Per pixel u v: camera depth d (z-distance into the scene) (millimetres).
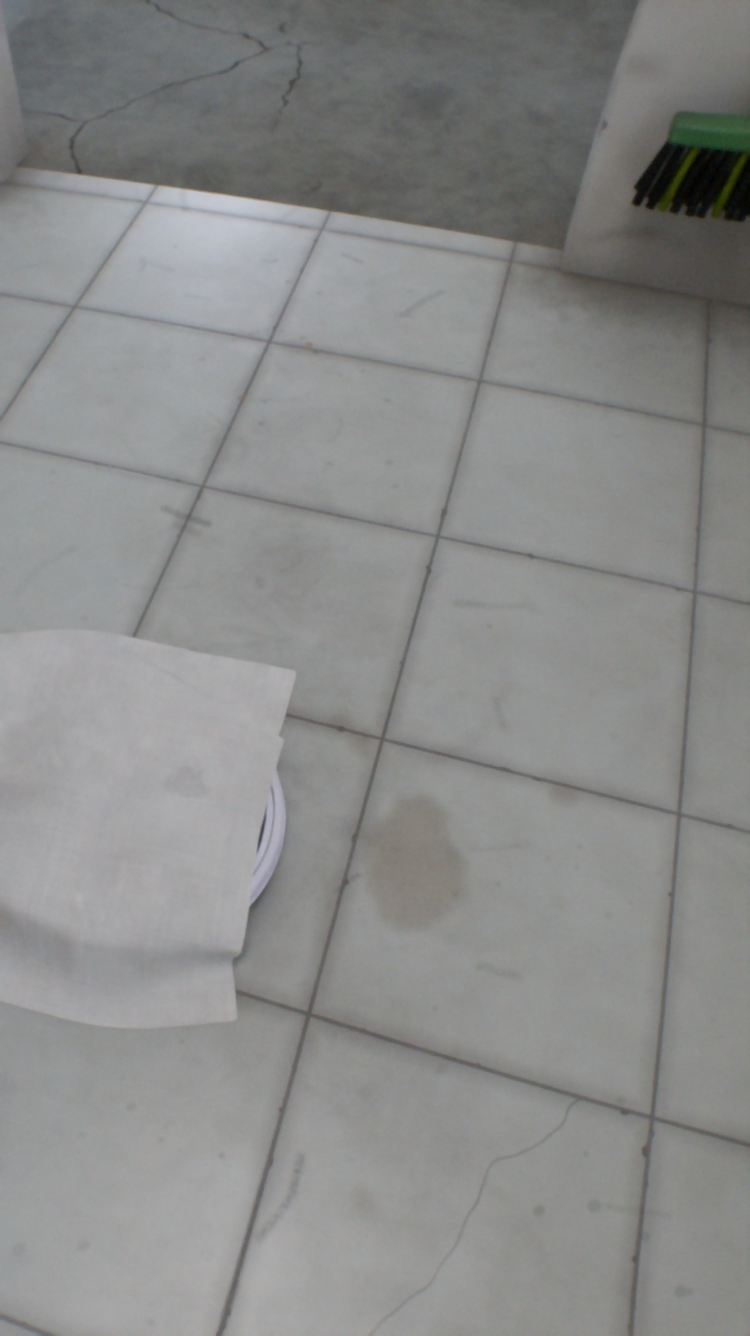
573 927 916
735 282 1418
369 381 1352
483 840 967
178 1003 881
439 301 1450
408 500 1225
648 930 913
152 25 2006
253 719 1047
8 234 1573
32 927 871
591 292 1460
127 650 1092
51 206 1617
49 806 901
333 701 1061
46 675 1015
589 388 1337
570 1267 760
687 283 1443
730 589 1137
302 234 1554
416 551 1179
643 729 1034
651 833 967
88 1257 772
